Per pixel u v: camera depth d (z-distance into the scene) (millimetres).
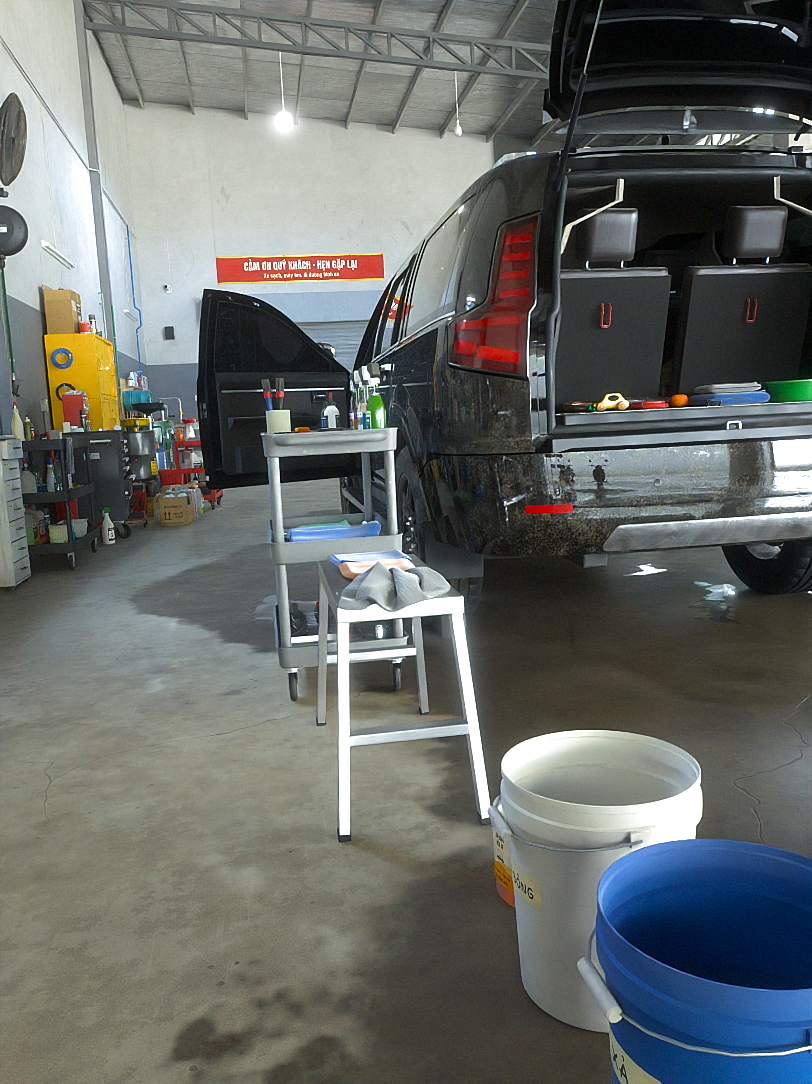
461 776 2208
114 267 12848
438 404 3050
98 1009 1388
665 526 2837
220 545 6677
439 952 1490
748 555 4193
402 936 1542
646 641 3375
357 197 15985
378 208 16068
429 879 1726
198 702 2906
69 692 3091
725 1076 847
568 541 2844
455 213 3360
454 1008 1348
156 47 12980
